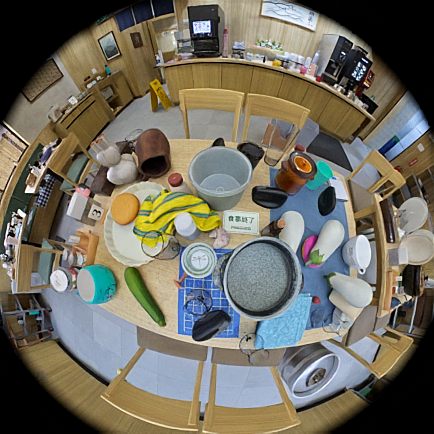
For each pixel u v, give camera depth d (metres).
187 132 0.821
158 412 0.151
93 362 0.653
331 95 0.888
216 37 0.633
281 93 1.225
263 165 0.441
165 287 0.334
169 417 0.139
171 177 0.301
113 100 1.642
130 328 0.863
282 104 0.528
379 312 0.254
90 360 0.655
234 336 0.290
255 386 0.668
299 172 0.291
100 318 0.864
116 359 0.727
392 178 0.512
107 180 0.383
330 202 0.339
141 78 1.676
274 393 0.605
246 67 0.967
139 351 0.458
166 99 1.613
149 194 0.405
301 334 0.264
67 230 1.136
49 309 0.746
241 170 0.357
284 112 0.572
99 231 0.381
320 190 0.414
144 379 0.677
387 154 1.439
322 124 1.438
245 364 0.458
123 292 0.325
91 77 0.871
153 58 1.472
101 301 0.244
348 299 0.200
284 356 0.564
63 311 0.820
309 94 1.057
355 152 1.517
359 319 0.457
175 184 0.300
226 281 0.223
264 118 1.597
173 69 1.045
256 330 0.294
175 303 0.321
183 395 0.633
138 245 0.358
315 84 0.878
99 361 0.678
